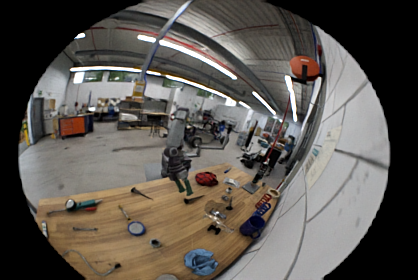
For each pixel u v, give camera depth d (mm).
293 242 112
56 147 1270
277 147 2827
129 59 3583
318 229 79
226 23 1033
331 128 248
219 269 187
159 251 227
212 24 1182
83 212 219
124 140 3063
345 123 127
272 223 363
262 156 3708
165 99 5136
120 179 1504
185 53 3569
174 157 441
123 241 210
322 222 83
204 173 744
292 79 646
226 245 300
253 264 138
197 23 1151
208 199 561
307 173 386
